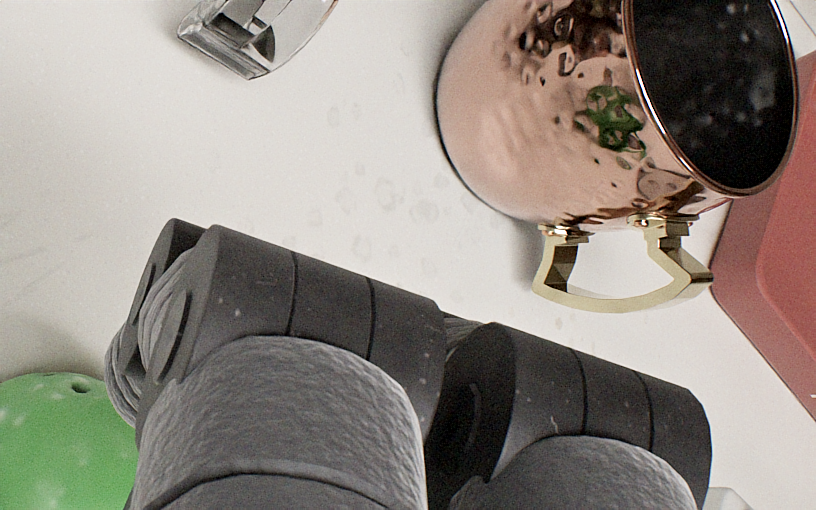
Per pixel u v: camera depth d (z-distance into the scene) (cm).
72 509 26.3
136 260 35.0
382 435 9.9
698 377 45.8
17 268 33.2
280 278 11.2
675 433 11.4
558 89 34.4
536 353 11.6
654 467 10.7
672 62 40.9
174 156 36.2
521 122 35.9
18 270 33.2
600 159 34.3
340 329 11.0
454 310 40.3
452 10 42.6
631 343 44.2
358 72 40.0
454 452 11.9
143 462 10.4
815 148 52.1
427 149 40.9
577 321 43.0
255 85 38.0
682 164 32.6
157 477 9.9
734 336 47.4
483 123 37.4
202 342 10.7
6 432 27.2
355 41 40.2
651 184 34.0
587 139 34.2
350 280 11.5
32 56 34.5
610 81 33.1
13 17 34.5
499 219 41.9
